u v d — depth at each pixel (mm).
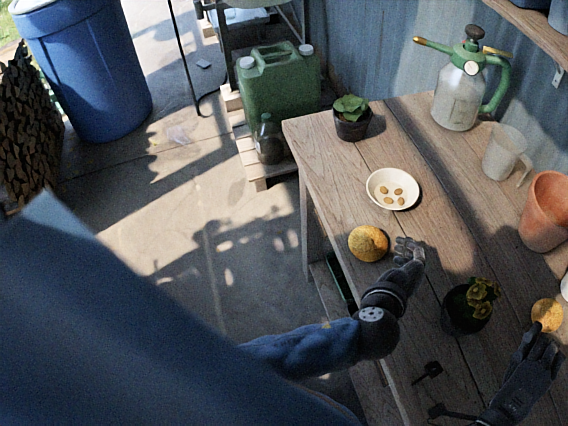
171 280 1617
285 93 1739
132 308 132
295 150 913
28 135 1673
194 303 1552
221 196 1858
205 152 2031
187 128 2149
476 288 546
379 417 1100
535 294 662
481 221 771
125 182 1950
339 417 109
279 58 1696
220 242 1713
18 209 1468
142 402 65
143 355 110
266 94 1707
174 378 103
